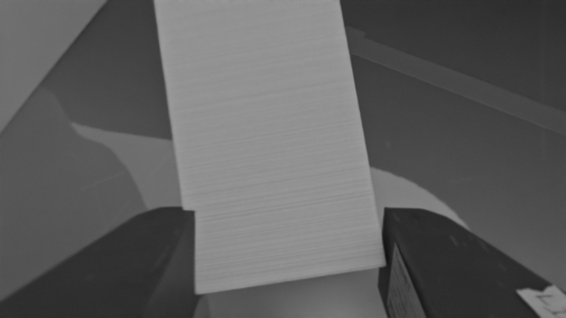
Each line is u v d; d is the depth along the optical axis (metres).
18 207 0.329
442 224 0.099
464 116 0.285
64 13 0.364
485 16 0.311
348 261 0.103
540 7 0.305
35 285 0.076
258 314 0.263
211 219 0.106
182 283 0.093
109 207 0.313
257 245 0.105
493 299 0.072
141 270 0.081
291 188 0.105
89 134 0.342
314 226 0.104
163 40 0.110
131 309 0.069
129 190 0.315
